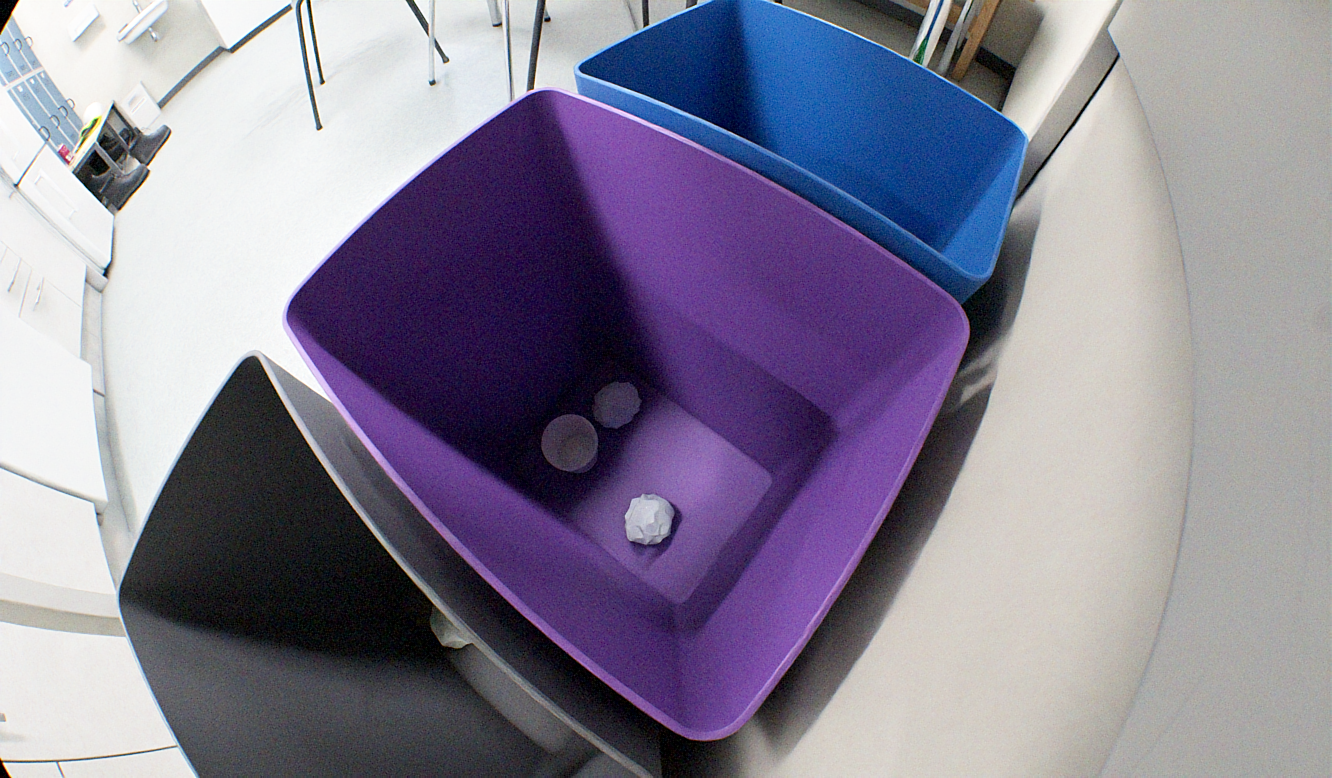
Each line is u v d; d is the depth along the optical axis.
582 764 0.299
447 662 0.491
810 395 0.385
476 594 0.197
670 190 0.294
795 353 0.352
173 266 0.821
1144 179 0.124
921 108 0.346
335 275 0.231
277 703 0.213
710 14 0.354
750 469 0.599
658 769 0.149
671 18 0.322
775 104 0.452
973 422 0.219
